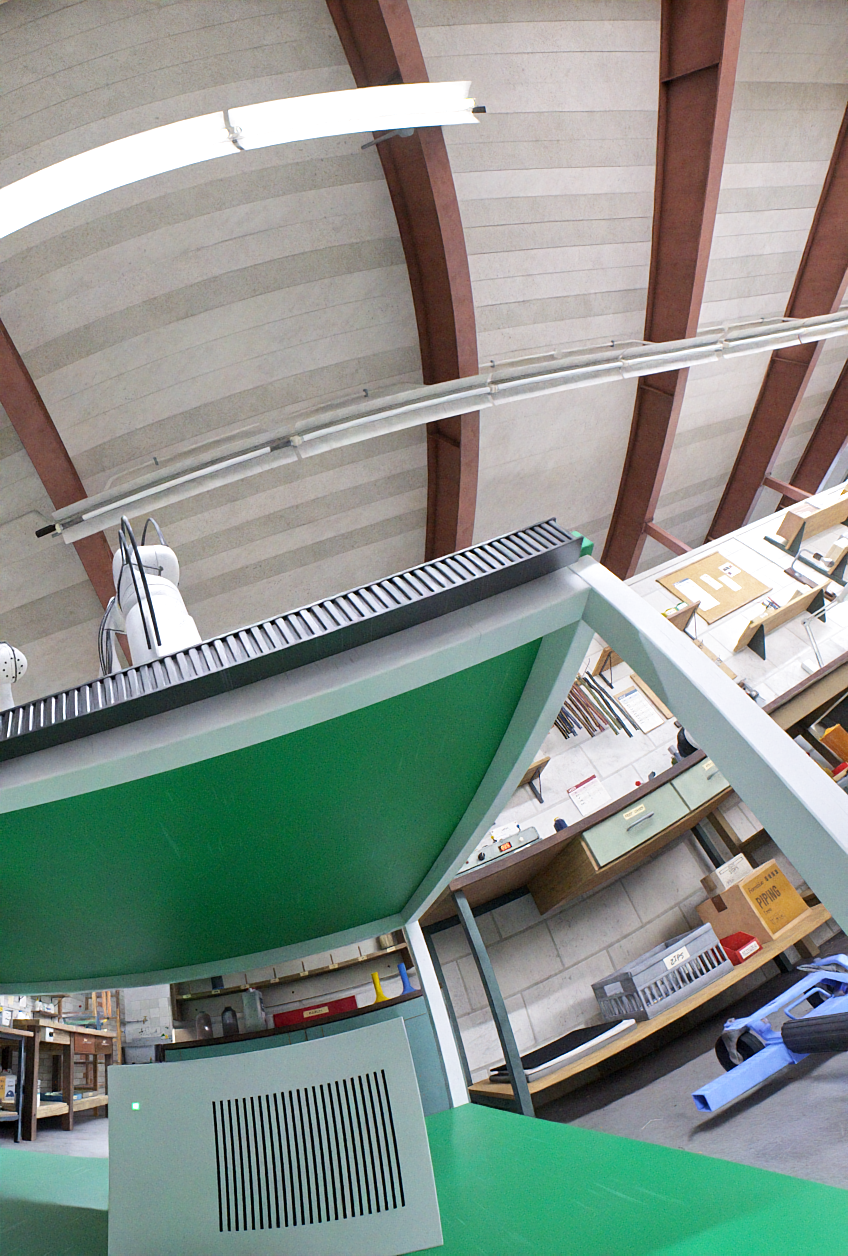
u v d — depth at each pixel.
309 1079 0.377
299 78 0.731
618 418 1.318
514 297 1.146
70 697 0.439
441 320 1.316
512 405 1.573
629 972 0.518
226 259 1.448
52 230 1.428
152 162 0.982
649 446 1.235
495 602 0.295
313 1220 0.248
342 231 1.230
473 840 0.587
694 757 0.581
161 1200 0.340
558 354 1.234
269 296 1.538
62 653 3.151
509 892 1.124
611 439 1.433
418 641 0.321
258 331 1.668
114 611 1.099
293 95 0.801
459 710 0.414
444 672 0.321
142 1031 5.719
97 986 1.324
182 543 2.529
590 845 0.752
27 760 0.465
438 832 0.641
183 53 0.750
